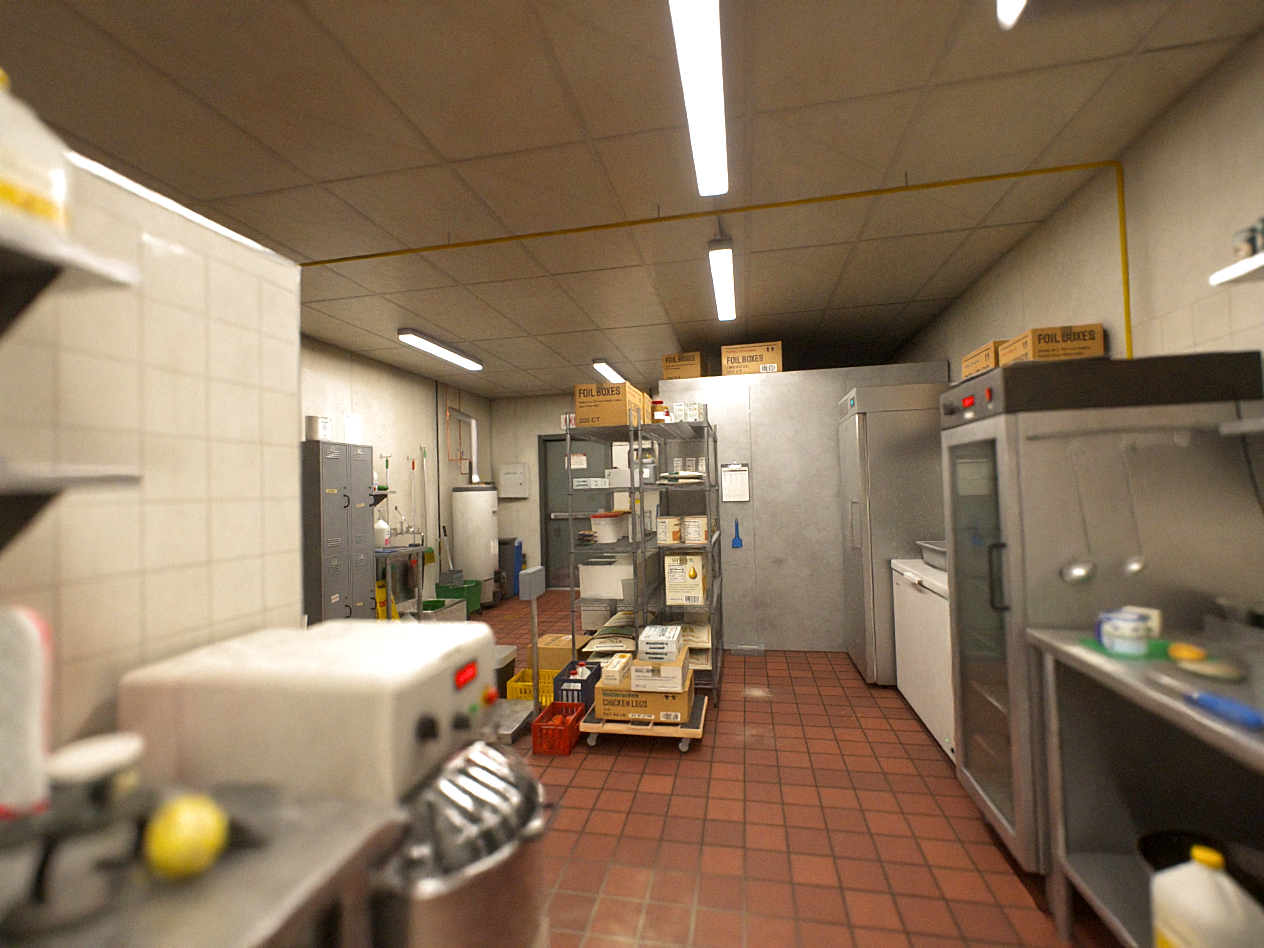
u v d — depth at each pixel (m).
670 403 4.734
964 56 1.766
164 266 1.260
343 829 0.771
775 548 4.537
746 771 2.624
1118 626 1.421
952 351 4.247
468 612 5.921
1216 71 1.855
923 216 2.829
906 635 3.270
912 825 2.175
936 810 2.269
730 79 1.835
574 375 6.477
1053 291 2.859
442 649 1.148
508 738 2.940
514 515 7.774
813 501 4.486
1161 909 1.222
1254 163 1.731
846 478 4.072
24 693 0.836
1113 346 2.415
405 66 1.739
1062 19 1.634
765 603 4.544
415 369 5.923
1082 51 1.760
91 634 1.095
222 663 1.070
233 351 1.424
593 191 2.499
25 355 1.009
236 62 1.702
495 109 1.946
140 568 1.188
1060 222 2.776
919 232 3.010
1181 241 2.026
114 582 1.138
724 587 4.612
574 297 3.860
